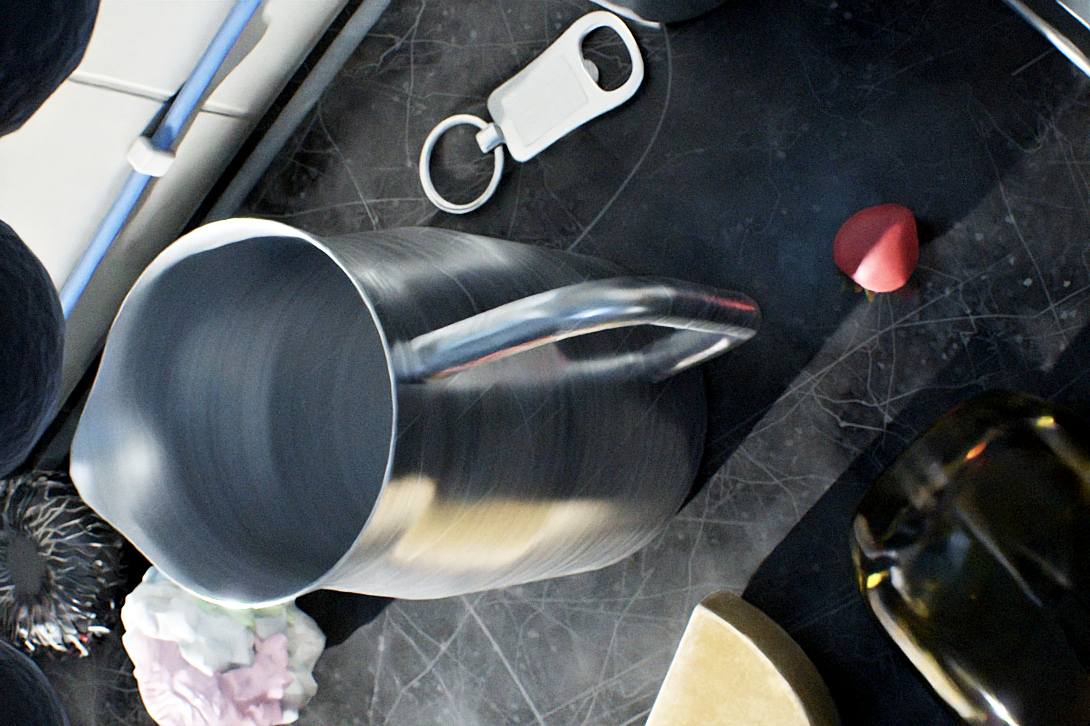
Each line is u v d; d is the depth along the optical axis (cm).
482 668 53.4
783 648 46.5
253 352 45.2
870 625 47.3
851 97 48.0
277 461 46.6
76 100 50.6
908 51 47.2
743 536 49.3
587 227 52.0
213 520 41.6
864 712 47.3
